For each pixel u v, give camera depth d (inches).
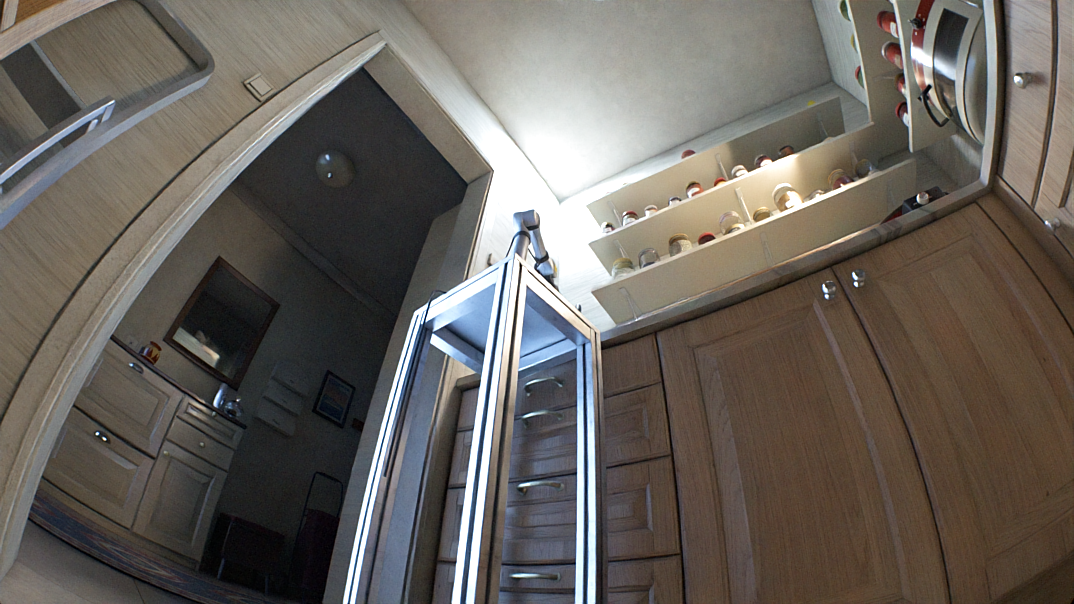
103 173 18.71
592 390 31.47
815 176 58.33
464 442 41.47
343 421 113.56
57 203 14.95
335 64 46.41
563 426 36.23
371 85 85.11
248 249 104.48
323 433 106.34
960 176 40.72
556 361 37.35
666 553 23.92
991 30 12.62
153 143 23.12
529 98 87.49
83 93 16.81
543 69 82.22
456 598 15.23
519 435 38.33
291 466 92.98
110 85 19.22
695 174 74.21
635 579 23.61
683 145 92.23
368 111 90.11
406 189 107.12
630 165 98.76
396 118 91.68
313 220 115.81
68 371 13.74
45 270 13.68
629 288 63.79
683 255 58.24
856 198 47.52
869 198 47.13
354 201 110.37
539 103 88.29
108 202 18.96
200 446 64.34
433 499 36.99
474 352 38.56
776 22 67.67
